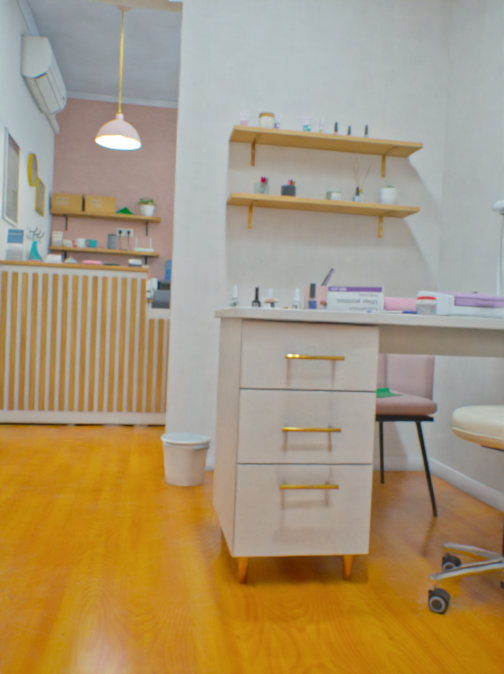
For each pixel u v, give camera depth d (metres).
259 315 1.589
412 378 2.539
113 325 3.981
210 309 2.919
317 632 1.433
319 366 1.642
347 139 2.807
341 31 2.978
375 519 2.298
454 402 2.893
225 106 2.897
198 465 2.657
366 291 1.882
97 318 3.971
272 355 1.620
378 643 1.394
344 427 1.660
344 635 1.424
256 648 1.351
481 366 2.673
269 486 1.631
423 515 2.373
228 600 1.578
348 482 1.668
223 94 2.893
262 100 2.925
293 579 1.725
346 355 1.654
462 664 1.321
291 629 1.442
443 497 2.641
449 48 3.073
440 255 3.086
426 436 3.127
